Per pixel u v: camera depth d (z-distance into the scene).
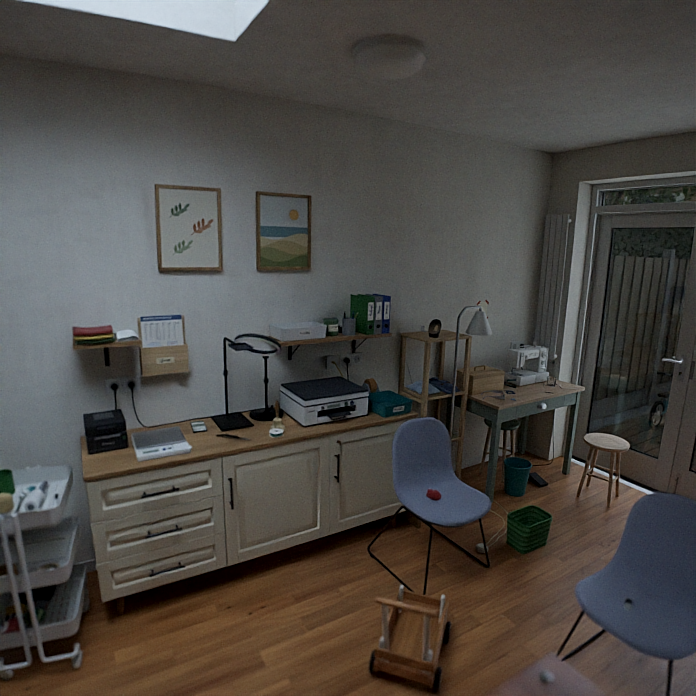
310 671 1.944
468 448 3.902
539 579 2.544
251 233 2.636
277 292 2.782
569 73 2.066
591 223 3.735
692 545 1.753
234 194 2.546
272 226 2.673
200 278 2.539
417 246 3.243
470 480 3.694
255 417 2.679
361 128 2.858
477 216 3.475
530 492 3.512
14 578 1.715
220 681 1.877
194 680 1.875
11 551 1.969
